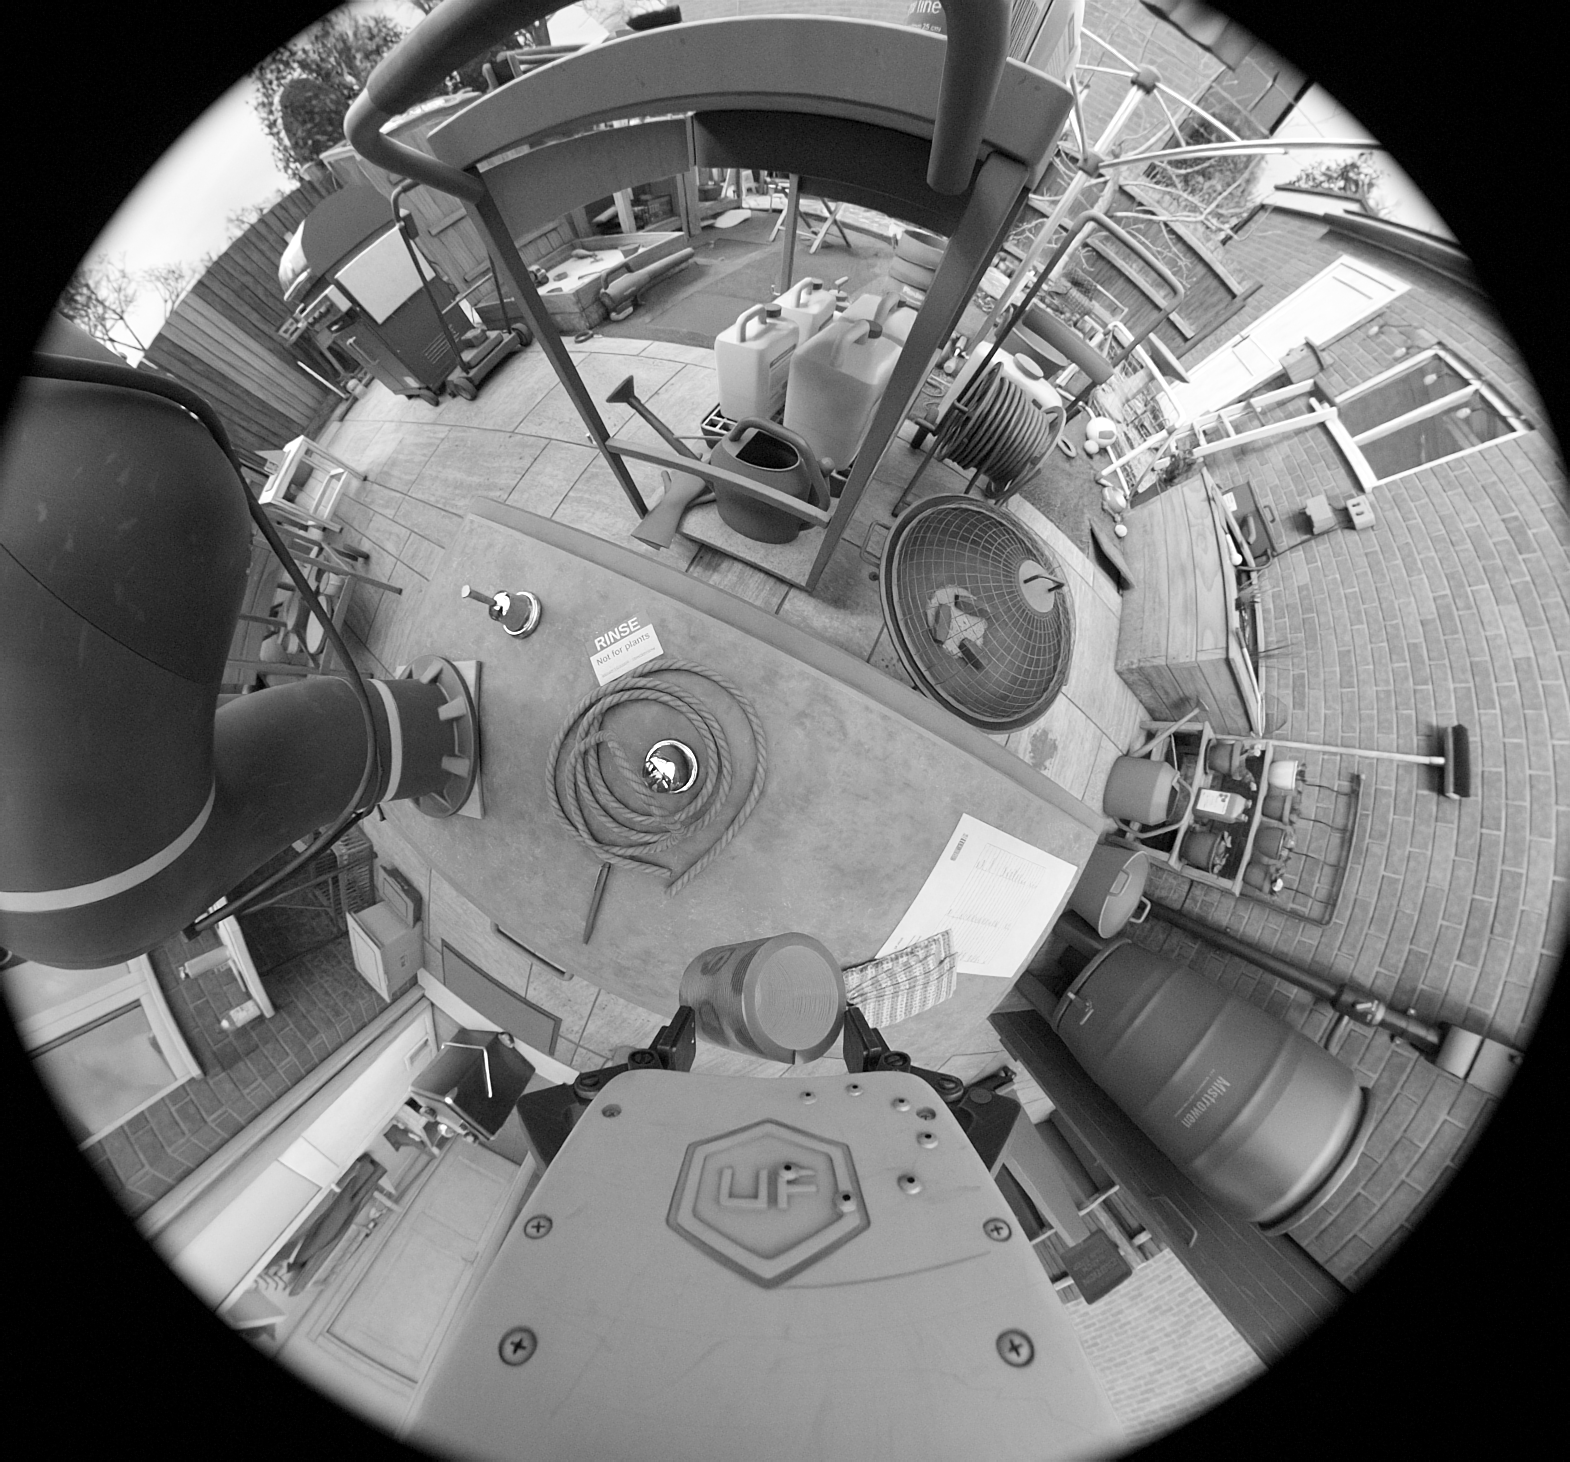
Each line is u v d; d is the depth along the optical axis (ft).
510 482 2.627
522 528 0.957
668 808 0.945
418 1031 1.921
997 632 2.239
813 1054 0.293
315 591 1.547
